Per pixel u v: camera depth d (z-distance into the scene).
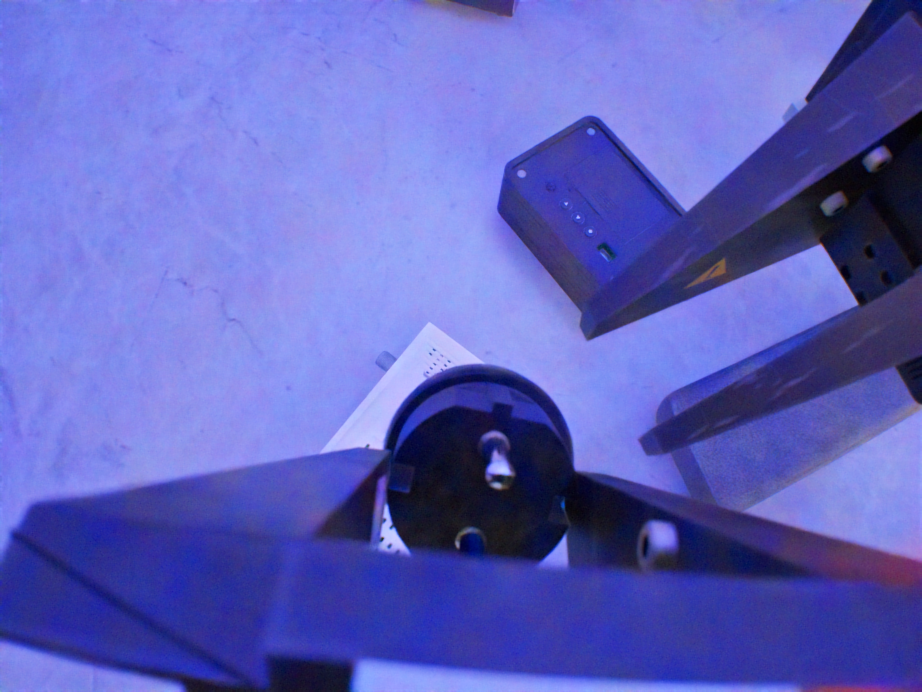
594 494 0.119
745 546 0.060
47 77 0.453
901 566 0.053
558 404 0.395
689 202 0.442
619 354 0.407
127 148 0.435
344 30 0.473
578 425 0.392
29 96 0.447
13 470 0.367
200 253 0.414
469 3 0.466
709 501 0.358
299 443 0.381
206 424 0.382
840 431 0.368
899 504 0.386
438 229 0.426
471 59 0.469
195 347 0.395
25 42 0.463
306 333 0.401
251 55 0.463
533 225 0.399
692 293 0.174
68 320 0.397
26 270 0.405
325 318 0.405
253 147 0.439
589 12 0.489
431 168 0.439
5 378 0.383
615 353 0.407
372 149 0.442
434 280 0.415
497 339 0.406
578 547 0.126
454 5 0.485
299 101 0.452
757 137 0.462
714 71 0.479
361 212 0.427
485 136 0.449
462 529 0.132
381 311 0.408
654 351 0.408
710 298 0.421
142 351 0.393
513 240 0.426
